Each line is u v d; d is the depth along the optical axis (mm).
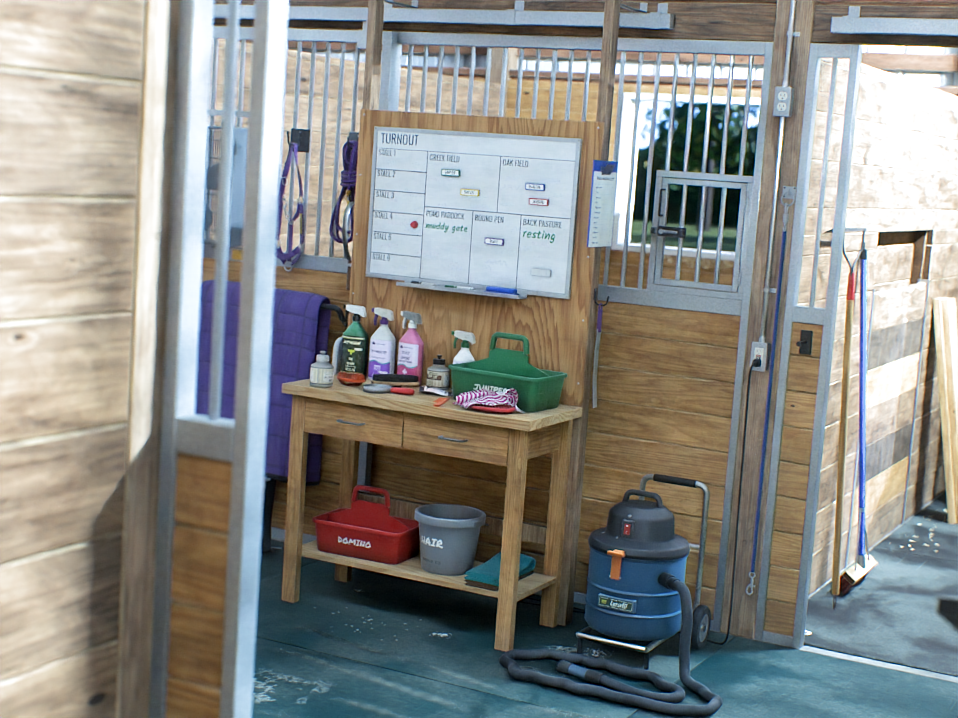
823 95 5979
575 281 5883
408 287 6224
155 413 2636
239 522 2592
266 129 2513
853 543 7353
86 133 2407
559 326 5929
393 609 6105
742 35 5863
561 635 5918
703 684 5464
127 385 2564
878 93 6725
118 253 2506
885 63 9345
